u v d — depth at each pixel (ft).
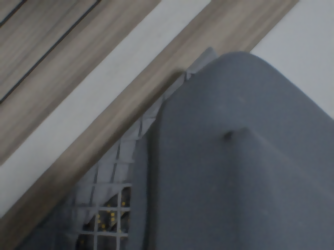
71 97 1.750
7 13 1.432
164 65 1.736
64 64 1.638
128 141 1.413
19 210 1.724
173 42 1.758
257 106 0.171
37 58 1.567
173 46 1.752
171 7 1.792
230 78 0.173
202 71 0.180
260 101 0.174
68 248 1.507
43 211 1.689
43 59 1.586
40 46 1.551
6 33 1.462
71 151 1.738
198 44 1.719
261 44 1.652
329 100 1.502
